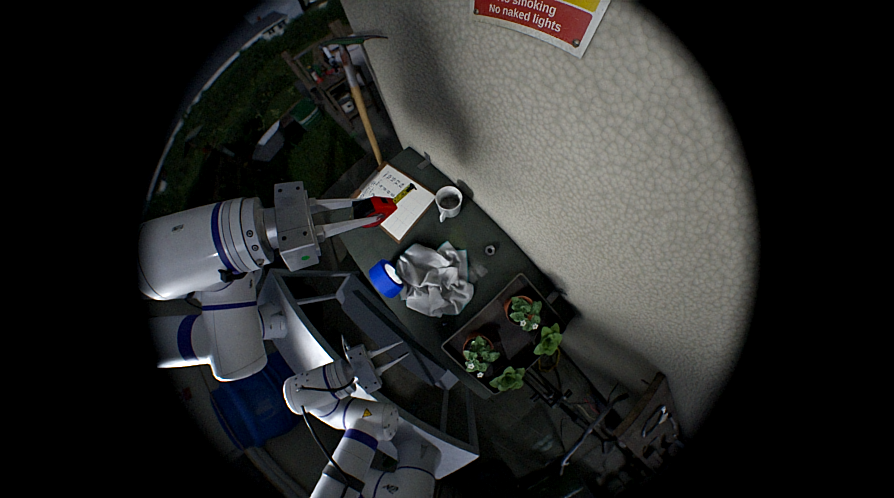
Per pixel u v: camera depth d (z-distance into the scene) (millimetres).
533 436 1050
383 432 217
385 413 256
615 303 249
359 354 312
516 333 468
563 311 473
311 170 1706
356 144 1696
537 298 478
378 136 1734
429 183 568
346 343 327
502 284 501
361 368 299
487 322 479
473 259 518
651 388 154
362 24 144
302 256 154
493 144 265
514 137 215
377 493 153
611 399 725
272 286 511
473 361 339
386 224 544
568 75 86
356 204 251
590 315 380
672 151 53
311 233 156
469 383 449
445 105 263
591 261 257
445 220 542
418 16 102
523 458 976
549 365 1221
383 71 274
